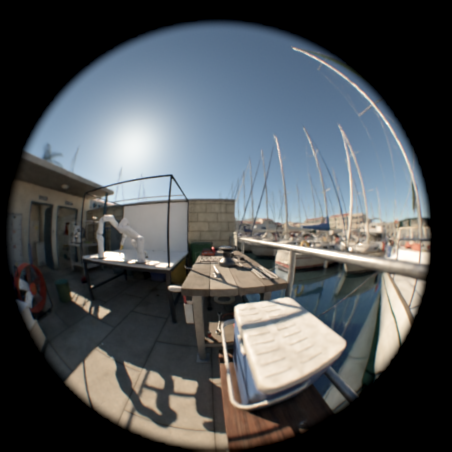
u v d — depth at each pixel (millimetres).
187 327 1213
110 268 2938
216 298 1495
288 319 335
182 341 963
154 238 2450
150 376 431
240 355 308
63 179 1111
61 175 944
